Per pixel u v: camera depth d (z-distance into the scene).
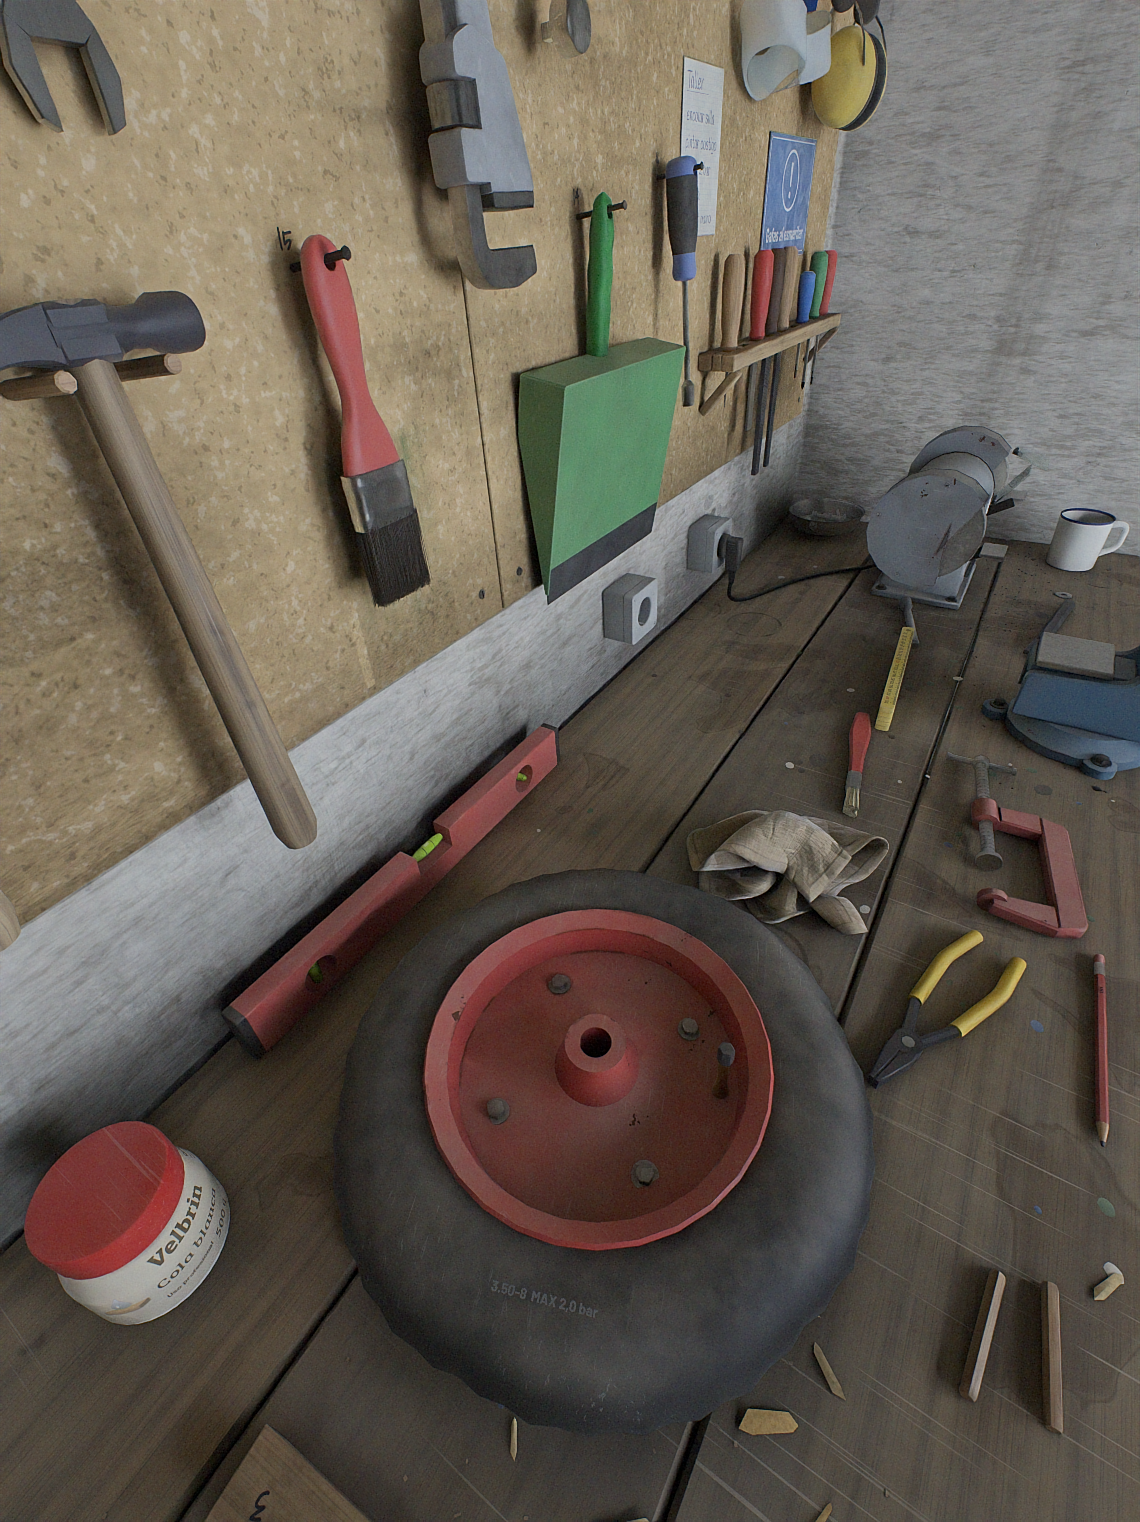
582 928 0.554
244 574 0.450
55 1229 0.382
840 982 0.586
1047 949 0.601
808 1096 0.435
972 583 1.195
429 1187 0.405
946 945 0.609
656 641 1.089
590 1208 0.416
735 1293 0.358
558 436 0.617
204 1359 0.408
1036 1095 0.503
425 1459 0.369
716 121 0.776
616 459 0.724
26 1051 0.443
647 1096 0.466
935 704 0.908
